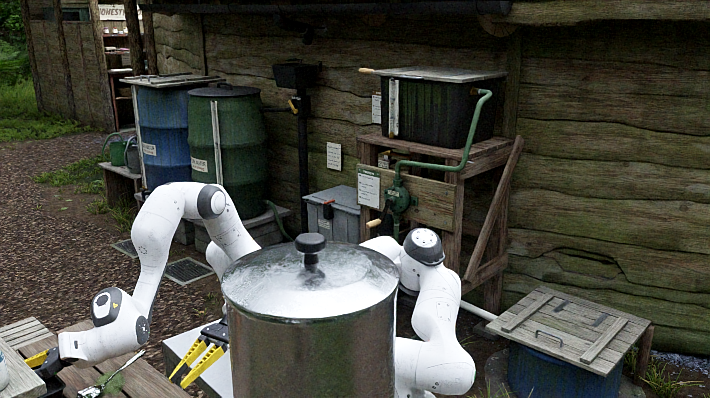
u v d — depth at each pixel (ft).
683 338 10.351
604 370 8.119
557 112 10.047
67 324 11.544
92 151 25.462
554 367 8.695
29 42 33.208
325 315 2.090
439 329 4.631
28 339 7.646
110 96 28.585
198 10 13.403
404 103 9.657
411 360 4.463
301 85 12.901
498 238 10.505
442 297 4.893
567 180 10.317
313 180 14.315
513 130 10.346
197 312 11.996
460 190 9.135
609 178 10.048
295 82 12.763
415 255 5.112
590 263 10.669
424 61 11.332
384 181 9.886
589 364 8.234
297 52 13.666
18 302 12.412
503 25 9.149
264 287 2.225
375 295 2.219
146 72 29.817
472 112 9.301
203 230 14.652
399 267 5.314
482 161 9.305
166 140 14.632
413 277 5.277
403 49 11.619
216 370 6.399
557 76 9.891
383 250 5.254
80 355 4.625
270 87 14.637
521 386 9.235
